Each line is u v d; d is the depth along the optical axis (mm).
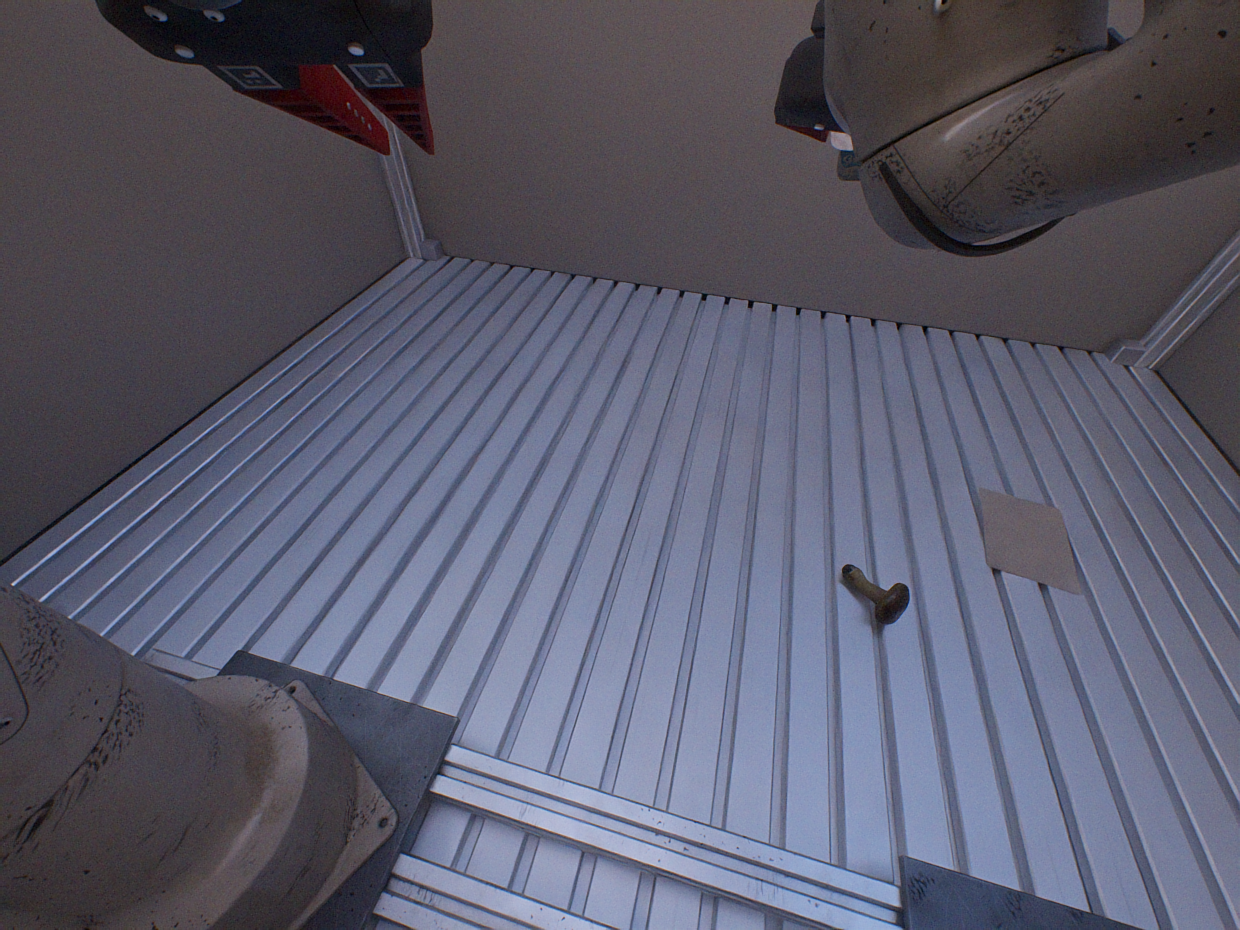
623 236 804
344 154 724
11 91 399
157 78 490
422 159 801
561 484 533
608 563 467
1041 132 137
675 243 790
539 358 700
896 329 772
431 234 889
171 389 561
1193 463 581
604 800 311
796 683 395
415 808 301
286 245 663
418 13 197
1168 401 663
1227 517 525
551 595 442
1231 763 363
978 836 329
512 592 443
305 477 532
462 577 452
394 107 265
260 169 608
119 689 176
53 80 421
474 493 521
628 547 494
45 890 170
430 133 311
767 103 638
